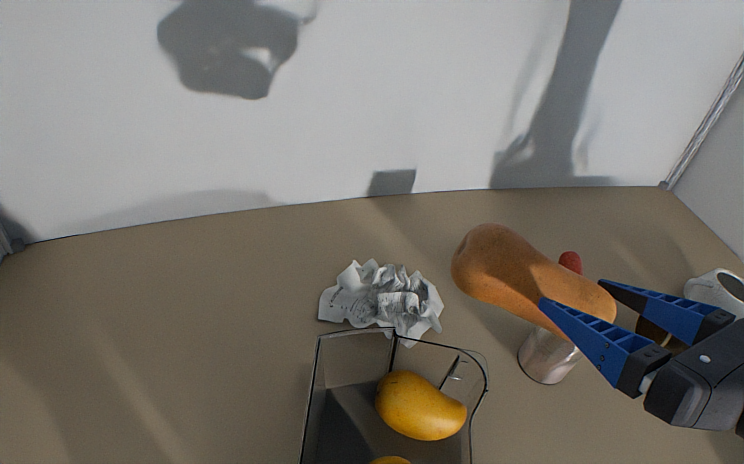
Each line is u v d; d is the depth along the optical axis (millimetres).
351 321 622
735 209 773
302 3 526
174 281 684
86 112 585
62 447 523
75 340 617
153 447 527
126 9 489
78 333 624
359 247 737
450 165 796
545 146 791
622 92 706
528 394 577
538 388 583
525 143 779
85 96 566
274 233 753
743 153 721
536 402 570
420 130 723
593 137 788
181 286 678
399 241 749
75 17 480
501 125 738
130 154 656
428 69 633
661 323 274
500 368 601
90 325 633
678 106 743
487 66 640
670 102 733
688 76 683
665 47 630
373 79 635
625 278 722
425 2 546
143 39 524
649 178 906
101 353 604
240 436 538
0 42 477
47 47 500
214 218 776
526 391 580
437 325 631
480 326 644
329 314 633
